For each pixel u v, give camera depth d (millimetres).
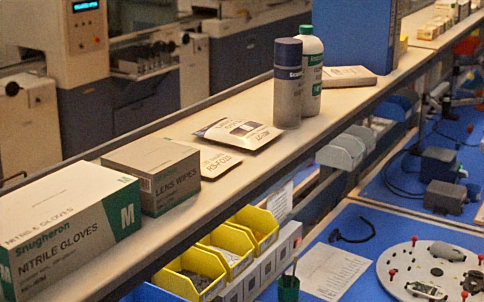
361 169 2494
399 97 2496
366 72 1692
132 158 961
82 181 864
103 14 4416
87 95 4399
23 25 4313
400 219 2287
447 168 2512
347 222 2258
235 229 1432
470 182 2613
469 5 2811
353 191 2515
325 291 1837
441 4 2686
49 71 4279
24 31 4323
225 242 1459
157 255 859
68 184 853
